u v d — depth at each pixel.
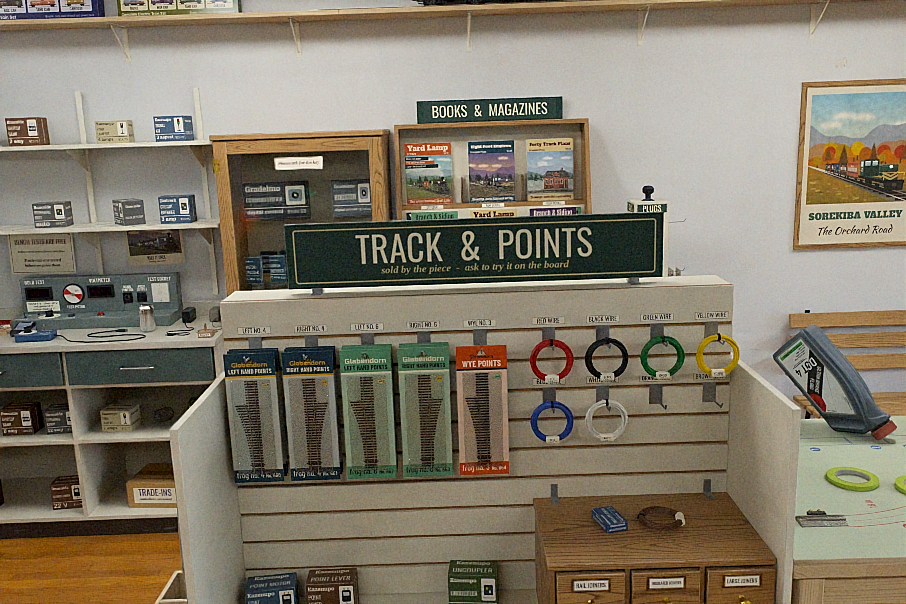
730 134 3.784
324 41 3.689
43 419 3.849
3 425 3.646
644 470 2.050
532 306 1.961
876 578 1.749
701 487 2.060
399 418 2.018
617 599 1.758
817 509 1.921
